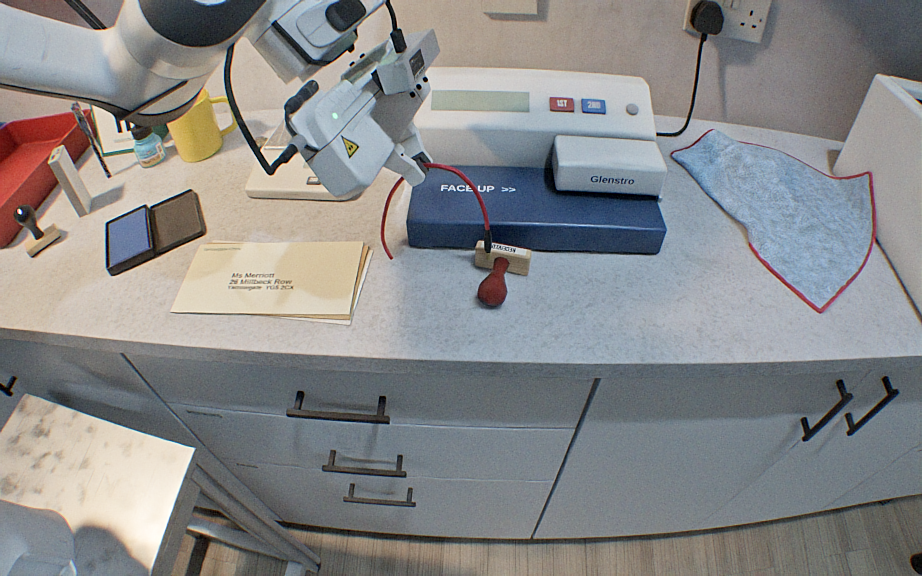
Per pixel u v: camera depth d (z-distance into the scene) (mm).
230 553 1147
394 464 768
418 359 500
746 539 1156
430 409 620
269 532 853
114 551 509
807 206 656
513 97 602
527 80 609
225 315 533
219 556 1138
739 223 635
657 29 716
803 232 618
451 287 560
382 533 1210
